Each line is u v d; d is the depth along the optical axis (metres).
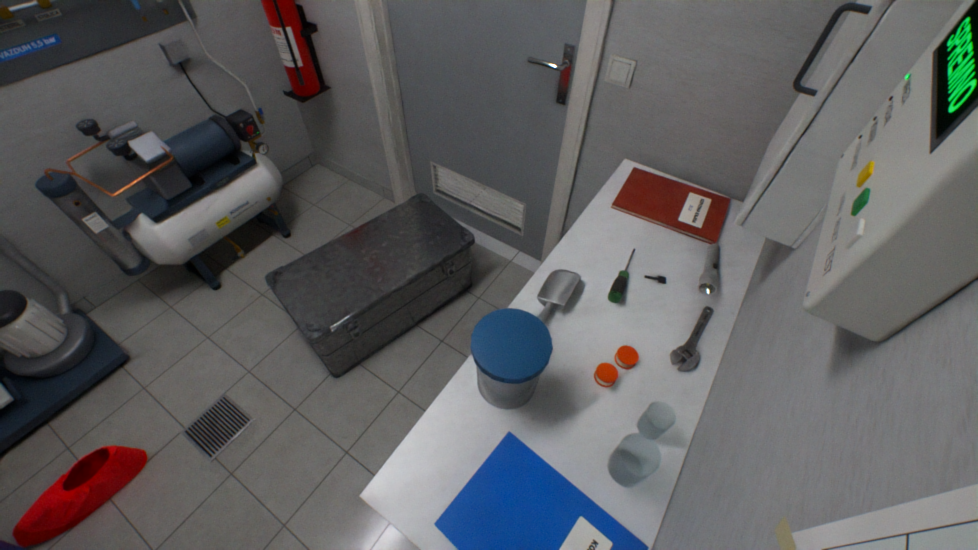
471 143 1.976
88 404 1.750
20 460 1.611
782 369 0.585
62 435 1.671
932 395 0.299
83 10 1.560
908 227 0.316
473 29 1.582
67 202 1.527
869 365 0.391
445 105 1.914
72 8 1.534
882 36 0.577
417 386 1.813
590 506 0.750
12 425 1.619
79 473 1.507
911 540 0.254
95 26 1.606
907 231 0.318
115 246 1.719
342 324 1.617
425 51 1.779
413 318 1.963
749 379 0.698
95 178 1.824
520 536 0.720
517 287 2.152
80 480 1.539
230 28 1.999
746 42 1.074
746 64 1.104
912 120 0.385
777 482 0.441
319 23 1.922
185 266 2.156
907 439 0.300
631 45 1.233
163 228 1.782
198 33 1.900
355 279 1.732
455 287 2.054
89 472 1.544
